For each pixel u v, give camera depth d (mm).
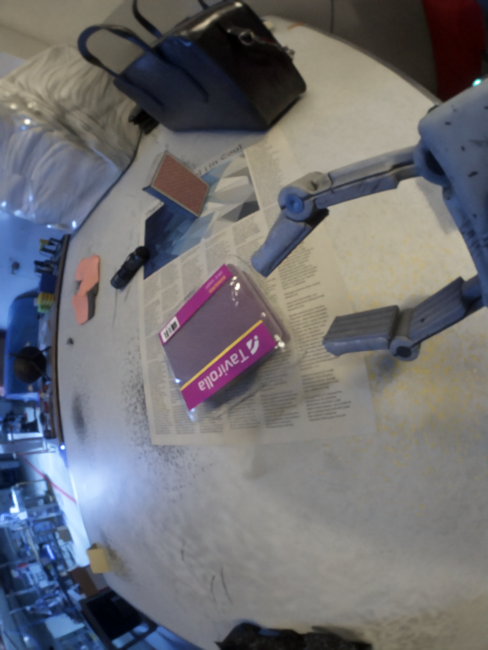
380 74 166
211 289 225
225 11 85
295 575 204
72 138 322
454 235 151
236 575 242
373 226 191
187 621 290
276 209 244
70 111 279
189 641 289
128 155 447
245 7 85
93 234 531
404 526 158
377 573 161
